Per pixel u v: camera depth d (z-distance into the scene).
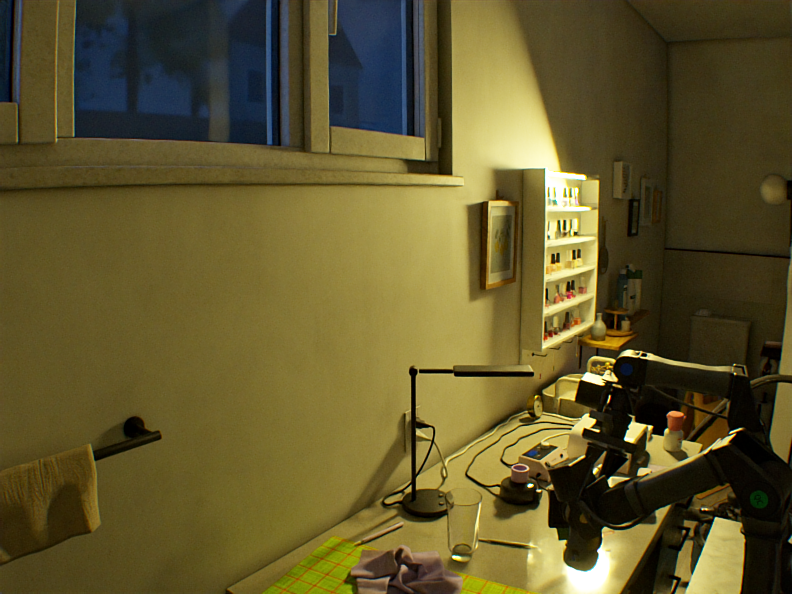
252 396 1.154
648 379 1.158
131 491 0.952
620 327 2.755
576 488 0.960
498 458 1.757
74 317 0.848
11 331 0.770
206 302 1.046
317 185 1.235
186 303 1.012
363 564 1.202
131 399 0.941
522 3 1.890
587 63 2.408
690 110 3.560
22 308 0.780
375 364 1.455
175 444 1.018
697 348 3.600
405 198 1.482
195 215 1.007
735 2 2.656
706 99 3.483
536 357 2.206
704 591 1.071
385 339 1.477
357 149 1.355
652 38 3.268
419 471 1.564
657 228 3.606
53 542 0.761
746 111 3.343
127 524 0.948
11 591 0.779
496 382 1.988
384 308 1.461
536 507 1.458
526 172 1.982
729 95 3.389
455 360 1.757
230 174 1.032
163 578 1.013
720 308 3.641
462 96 1.644
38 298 0.799
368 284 1.403
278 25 1.186
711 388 1.100
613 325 2.740
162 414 0.992
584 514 0.948
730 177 3.480
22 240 0.770
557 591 1.116
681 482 0.820
